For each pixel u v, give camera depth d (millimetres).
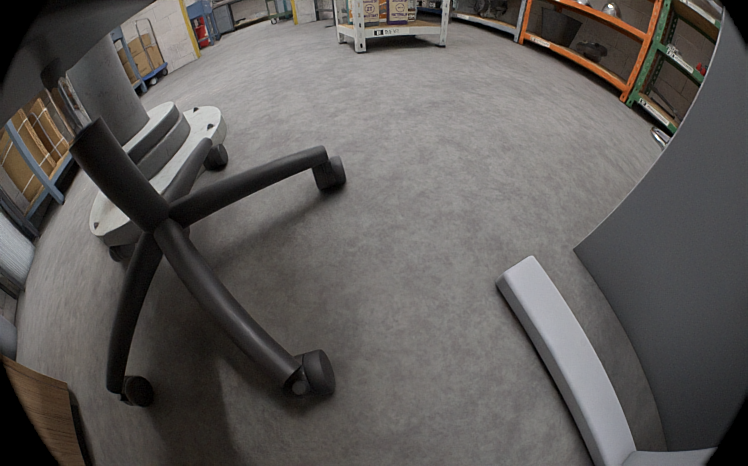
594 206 359
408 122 511
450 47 1016
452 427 185
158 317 247
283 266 307
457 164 422
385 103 573
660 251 153
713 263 74
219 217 362
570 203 364
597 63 1040
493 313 262
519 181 396
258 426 181
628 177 420
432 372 226
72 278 255
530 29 1517
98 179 118
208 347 233
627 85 755
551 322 211
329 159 366
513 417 182
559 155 452
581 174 415
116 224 300
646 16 456
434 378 221
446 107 560
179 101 828
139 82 1229
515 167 420
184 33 1516
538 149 460
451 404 202
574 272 284
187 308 262
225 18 3546
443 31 934
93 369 153
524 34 1269
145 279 190
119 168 137
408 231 337
